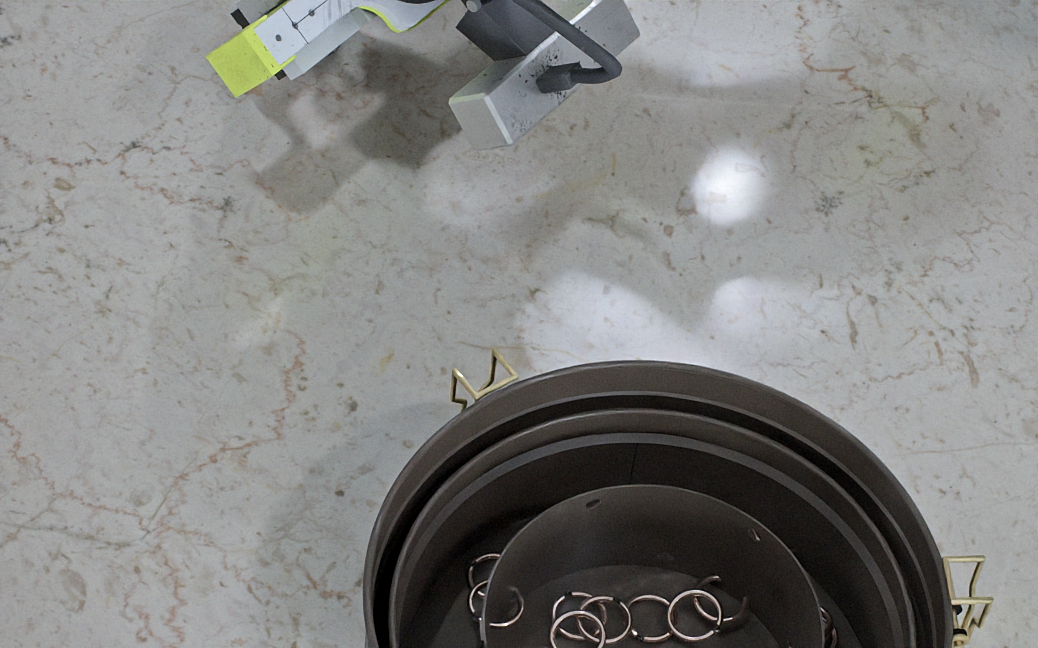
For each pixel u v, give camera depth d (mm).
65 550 1092
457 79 1256
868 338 1186
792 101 1265
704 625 1093
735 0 1300
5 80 1236
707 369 1073
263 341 1161
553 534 1071
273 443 1130
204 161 1216
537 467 1091
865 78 1277
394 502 1032
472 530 1096
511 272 1193
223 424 1134
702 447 1093
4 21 1257
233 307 1170
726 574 1094
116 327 1159
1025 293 1208
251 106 1238
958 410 1167
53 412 1131
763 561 1071
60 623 1072
